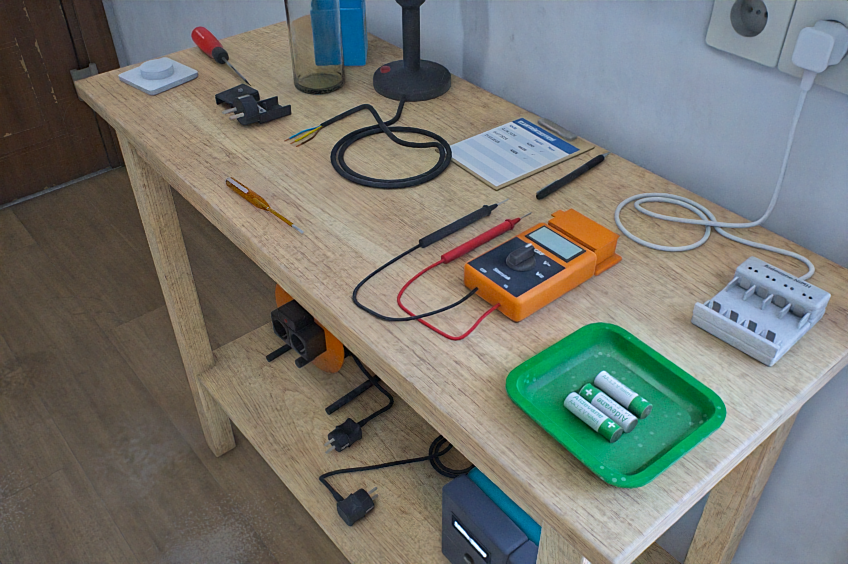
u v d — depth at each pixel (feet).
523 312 2.320
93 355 5.976
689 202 2.822
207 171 3.028
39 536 4.771
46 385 5.739
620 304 2.408
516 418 2.060
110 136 7.887
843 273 2.517
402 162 3.070
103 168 8.015
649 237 2.676
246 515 4.875
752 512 3.214
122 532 4.788
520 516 3.306
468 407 2.091
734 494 3.067
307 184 2.951
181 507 4.923
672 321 2.347
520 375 2.085
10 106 7.109
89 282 6.657
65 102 7.436
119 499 4.972
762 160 2.683
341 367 4.389
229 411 4.498
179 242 4.163
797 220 2.675
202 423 5.113
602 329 2.223
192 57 3.856
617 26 2.919
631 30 2.878
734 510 3.106
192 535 4.769
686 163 2.936
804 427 3.025
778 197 2.695
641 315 2.369
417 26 3.408
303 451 4.272
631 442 1.980
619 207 2.790
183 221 7.345
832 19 2.281
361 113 3.389
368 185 2.922
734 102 2.674
